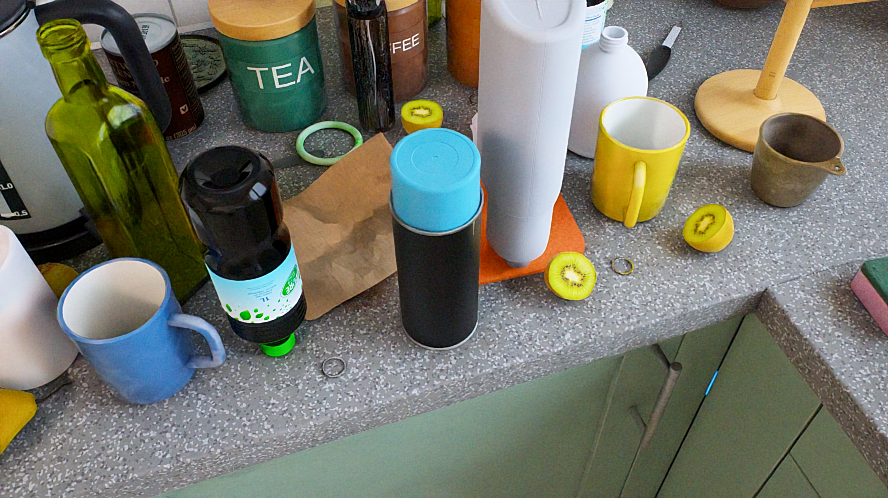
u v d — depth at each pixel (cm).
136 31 65.8
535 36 49.5
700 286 68.1
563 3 52.2
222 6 74.7
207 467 59.0
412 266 55.4
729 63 90.6
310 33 76.8
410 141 51.3
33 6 60.7
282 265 54.1
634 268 69.6
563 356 64.9
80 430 59.2
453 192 48.9
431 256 53.5
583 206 74.9
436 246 52.6
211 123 84.2
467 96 86.9
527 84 52.2
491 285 68.4
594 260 70.3
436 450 79.8
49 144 64.9
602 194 72.1
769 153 70.3
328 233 72.3
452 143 51.1
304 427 59.5
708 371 86.1
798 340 65.3
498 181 60.5
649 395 85.6
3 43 58.9
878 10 98.0
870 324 65.1
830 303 66.7
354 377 62.2
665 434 96.1
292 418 59.7
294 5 74.7
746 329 78.9
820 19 96.7
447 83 88.6
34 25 61.5
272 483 73.3
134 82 76.0
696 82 88.2
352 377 62.2
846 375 61.8
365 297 67.7
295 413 60.0
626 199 70.6
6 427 55.8
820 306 66.5
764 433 80.5
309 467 73.4
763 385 78.4
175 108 79.5
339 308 66.9
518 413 79.8
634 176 65.8
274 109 80.1
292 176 78.3
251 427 59.2
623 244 71.5
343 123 82.8
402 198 50.3
